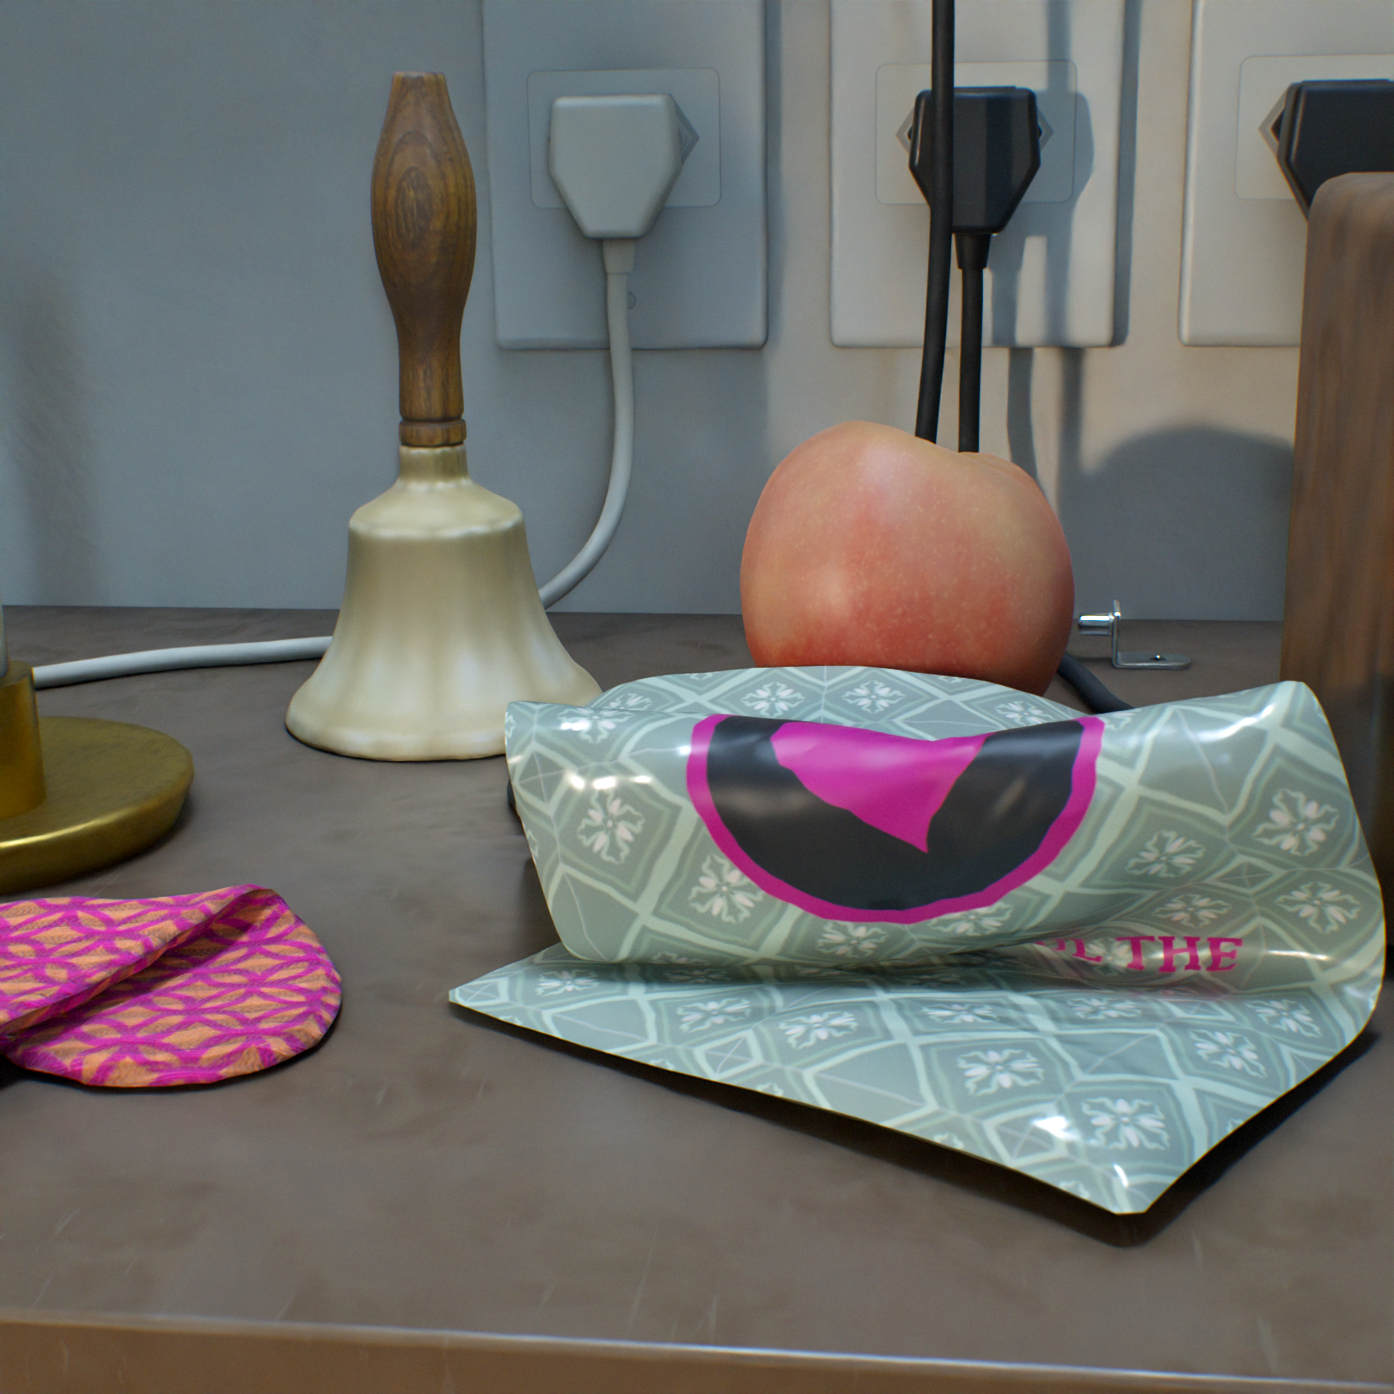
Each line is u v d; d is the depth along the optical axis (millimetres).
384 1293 292
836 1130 334
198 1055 354
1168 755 345
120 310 658
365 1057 363
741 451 645
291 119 635
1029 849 351
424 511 526
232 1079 356
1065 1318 283
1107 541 638
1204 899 366
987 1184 317
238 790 500
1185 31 596
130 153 644
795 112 616
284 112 635
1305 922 366
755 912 367
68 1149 333
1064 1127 311
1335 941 364
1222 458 627
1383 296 373
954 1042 332
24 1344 291
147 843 462
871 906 361
